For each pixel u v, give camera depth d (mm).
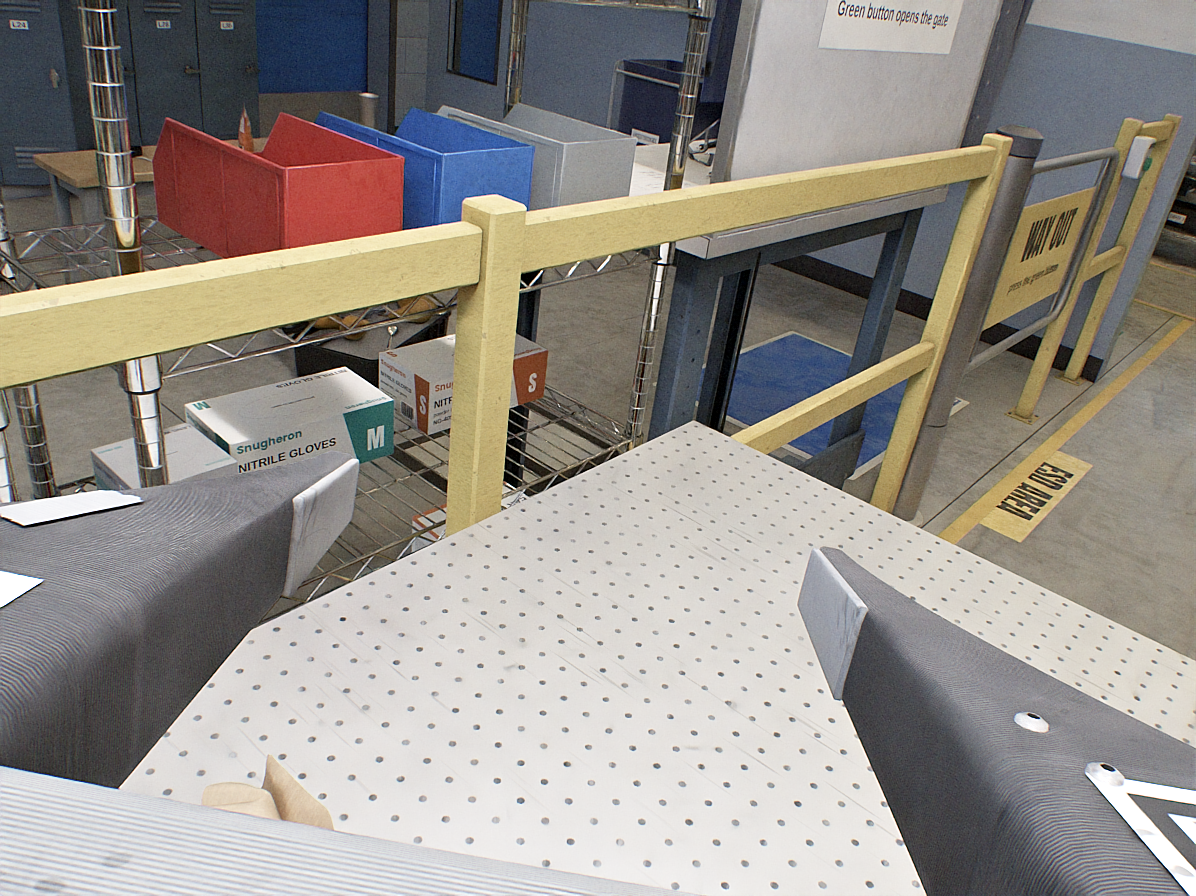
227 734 694
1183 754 82
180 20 4036
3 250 948
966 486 2741
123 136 693
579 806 681
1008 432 3123
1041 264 2616
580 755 724
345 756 692
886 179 1582
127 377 780
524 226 954
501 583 899
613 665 819
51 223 3672
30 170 3794
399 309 2906
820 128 1485
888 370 1981
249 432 1135
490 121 1190
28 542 77
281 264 771
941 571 1025
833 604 122
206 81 4237
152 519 89
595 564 946
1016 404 3349
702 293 1477
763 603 927
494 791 683
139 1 3878
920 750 89
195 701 718
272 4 4972
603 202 1078
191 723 698
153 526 87
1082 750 79
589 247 1062
